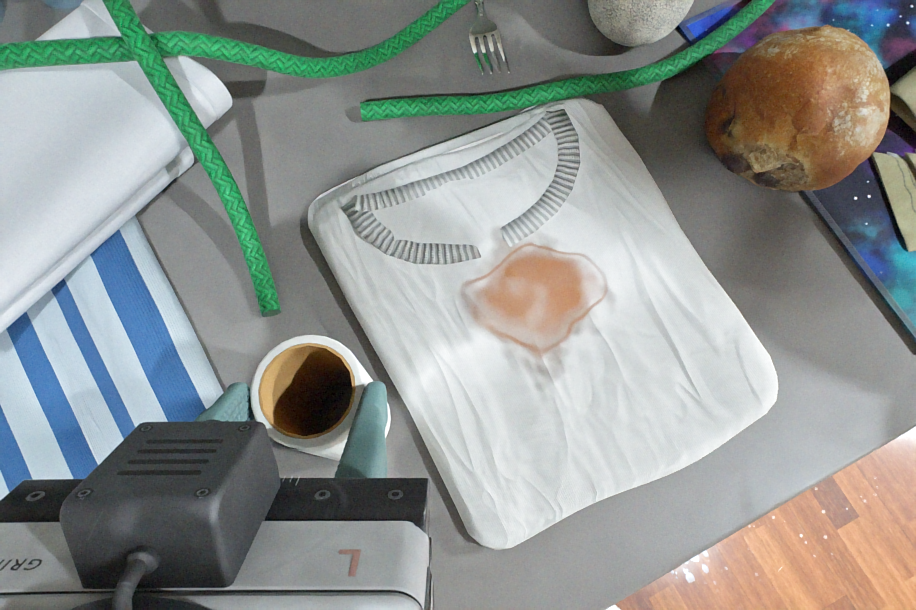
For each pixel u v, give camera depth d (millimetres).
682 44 400
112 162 298
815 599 1162
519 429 321
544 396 323
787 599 1162
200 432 136
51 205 288
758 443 331
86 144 299
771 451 329
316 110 386
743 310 351
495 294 333
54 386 333
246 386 237
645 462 315
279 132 381
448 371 327
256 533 134
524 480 314
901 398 337
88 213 295
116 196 302
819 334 347
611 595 310
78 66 314
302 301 351
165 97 298
